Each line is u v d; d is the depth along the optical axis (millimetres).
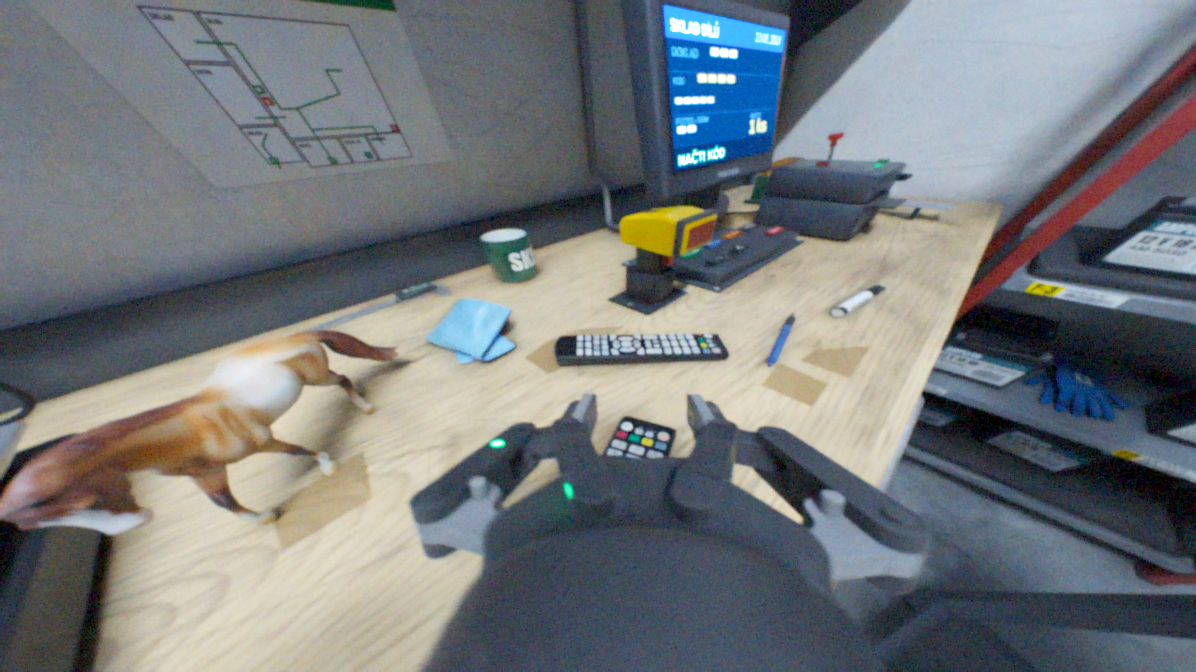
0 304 317
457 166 518
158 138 322
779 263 567
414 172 484
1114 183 465
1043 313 899
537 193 644
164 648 177
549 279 556
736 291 489
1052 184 723
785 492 110
